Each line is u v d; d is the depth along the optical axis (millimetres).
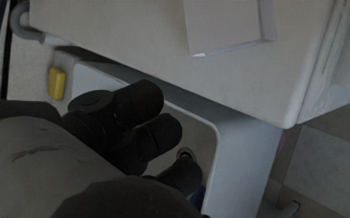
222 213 645
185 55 426
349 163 1184
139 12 481
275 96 343
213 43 352
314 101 368
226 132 541
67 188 60
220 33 344
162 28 451
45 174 63
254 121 642
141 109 164
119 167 174
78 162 68
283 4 326
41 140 74
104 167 71
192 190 197
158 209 53
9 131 76
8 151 69
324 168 1252
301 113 356
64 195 59
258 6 313
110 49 544
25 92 902
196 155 970
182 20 423
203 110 596
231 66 377
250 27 318
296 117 345
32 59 884
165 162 1073
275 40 336
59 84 855
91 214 50
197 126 954
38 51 889
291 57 326
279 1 328
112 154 176
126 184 58
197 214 59
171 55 444
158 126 190
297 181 1336
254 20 315
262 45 347
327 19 311
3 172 66
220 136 523
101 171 68
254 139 647
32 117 86
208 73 402
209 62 399
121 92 164
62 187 60
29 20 760
